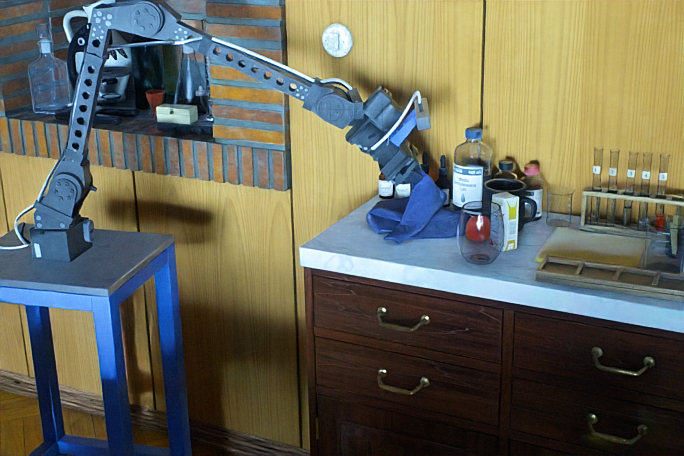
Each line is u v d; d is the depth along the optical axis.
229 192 2.559
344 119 1.992
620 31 1.999
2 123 2.808
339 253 1.961
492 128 2.185
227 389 2.773
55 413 2.475
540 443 1.904
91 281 2.012
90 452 2.479
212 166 2.534
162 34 1.972
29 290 2.026
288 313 2.595
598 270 1.826
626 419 1.808
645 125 2.035
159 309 2.283
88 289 1.985
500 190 2.002
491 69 2.144
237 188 2.543
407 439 2.040
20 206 2.914
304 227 2.488
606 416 1.824
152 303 2.799
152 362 2.871
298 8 2.306
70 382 3.053
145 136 2.594
